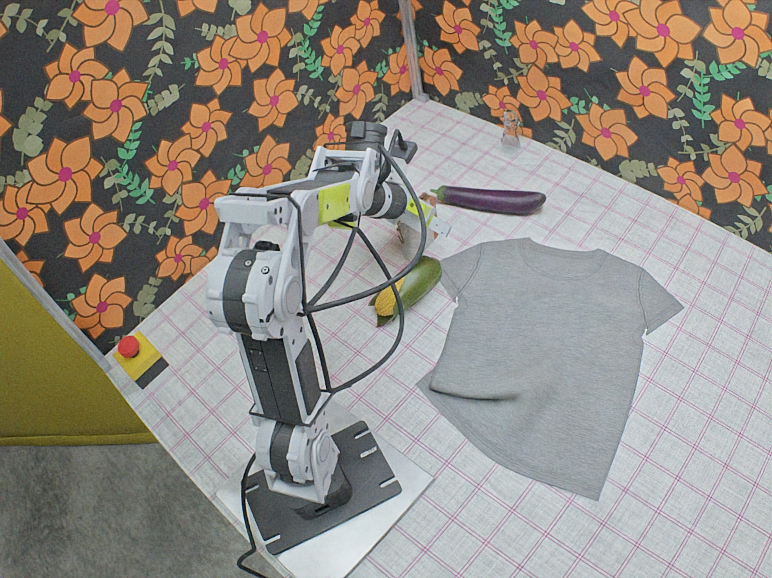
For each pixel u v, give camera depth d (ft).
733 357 2.662
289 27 3.209
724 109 2.665
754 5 2.136
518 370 2.814
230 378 3.071
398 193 2.839
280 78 3.364
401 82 4.256
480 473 2.544
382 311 3.055
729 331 2.761
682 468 2.367
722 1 2.248
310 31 3.346
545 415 2.653
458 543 2.352
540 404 2.648
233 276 1.679
